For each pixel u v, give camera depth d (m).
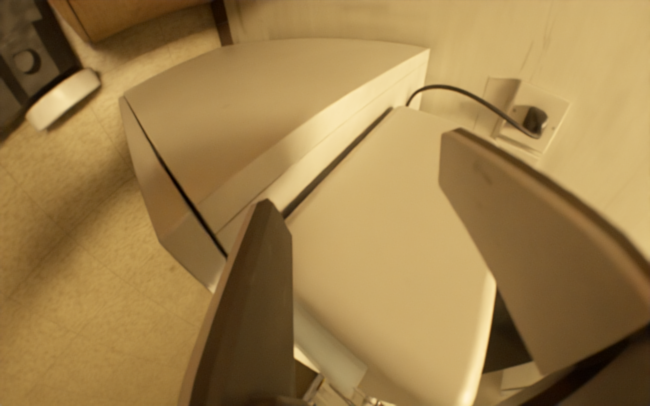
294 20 0.409
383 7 0.284
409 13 0.265
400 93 0.226
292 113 0.117
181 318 0.939
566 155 0.204
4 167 0.213
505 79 0.225
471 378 0.056
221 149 0.098
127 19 0.302
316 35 0.400
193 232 0.076
